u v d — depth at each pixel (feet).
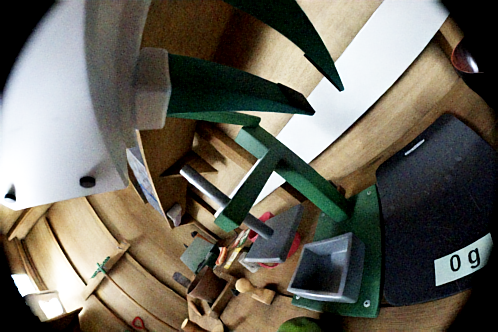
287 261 0.912
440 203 0.201
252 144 0.678
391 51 0.361
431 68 0.284
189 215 4.502
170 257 3.638
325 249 0.584
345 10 0.404
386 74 0.458
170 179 1.767
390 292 0.205
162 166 1.379
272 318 0.554
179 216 3.254
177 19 0.421
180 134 1.307
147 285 2.837
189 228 4.399
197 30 0.572
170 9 0.345
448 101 0.235
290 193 1.455
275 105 0.230
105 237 2.928
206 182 0.470
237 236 2.635
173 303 2.852
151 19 0.325
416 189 0.330
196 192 2.950
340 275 0.441
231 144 1.483
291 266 0.832
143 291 2.670
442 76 0.248
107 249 2.782
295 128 0.978
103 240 2.845
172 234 4.054
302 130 0.960
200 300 1.552
